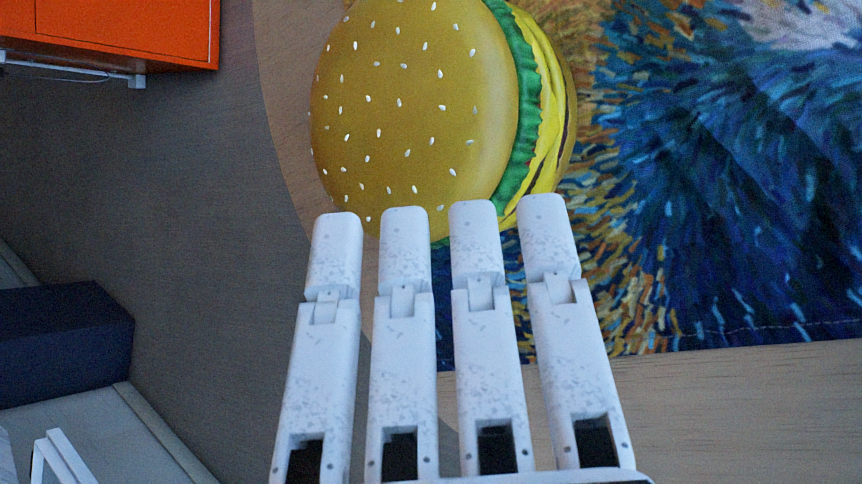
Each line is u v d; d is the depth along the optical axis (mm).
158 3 1696
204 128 1931
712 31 266
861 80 234
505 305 159
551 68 285
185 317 2071
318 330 159
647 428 295
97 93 2393
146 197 2193
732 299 267
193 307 2034
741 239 263
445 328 369
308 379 148
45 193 2787
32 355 2072
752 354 264
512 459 130
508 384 142
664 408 290
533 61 263
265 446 1822
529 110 260
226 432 1952
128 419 2181
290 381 149
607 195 300
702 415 279
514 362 146
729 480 273
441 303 370
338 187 301
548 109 275
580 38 304
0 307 2156
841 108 238
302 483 131
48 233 2791
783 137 251
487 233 177
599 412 135
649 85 284
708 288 273
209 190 1933
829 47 240
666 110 280
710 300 273
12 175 3043
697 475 282
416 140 265
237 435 1913
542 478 118
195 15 1777
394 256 175
